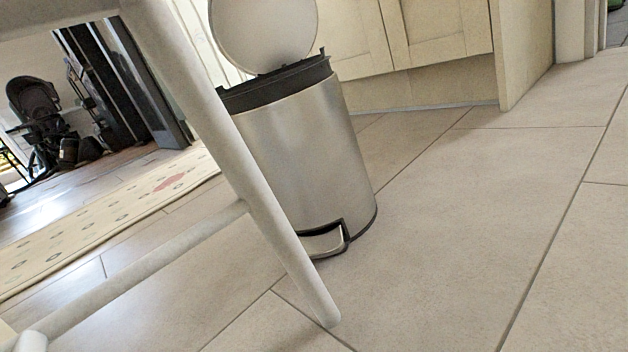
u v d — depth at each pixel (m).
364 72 1.013
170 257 0.255
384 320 0.363
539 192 0.466
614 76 0.733
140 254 0.756
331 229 0.493
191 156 1.579
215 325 0.451
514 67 0.756
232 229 0.706
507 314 0.320
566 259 0.352
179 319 0.490
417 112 0.992
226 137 0.262
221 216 0.278
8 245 1.229
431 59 0.831
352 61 1.025
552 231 0.394
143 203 1.118
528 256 0.373
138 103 2.040
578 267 0.339
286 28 0.579
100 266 0.774
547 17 0.876
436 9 0.765
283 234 0.312
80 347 0.513
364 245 0.496
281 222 0.309
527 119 0.691
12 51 3.913
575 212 0.408
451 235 0.449
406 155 0.738
